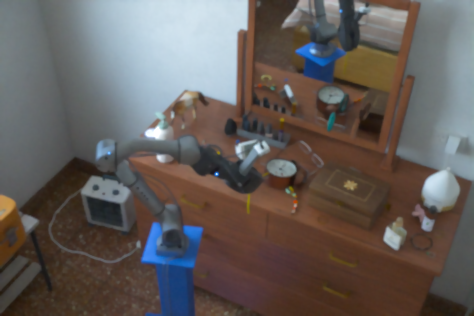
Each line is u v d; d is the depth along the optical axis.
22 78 2.792
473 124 2.128
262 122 2.358
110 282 2.871
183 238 2.044
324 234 2.081
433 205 2.014
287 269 2.324
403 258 1.987
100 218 3.068
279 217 2.132
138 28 2.563
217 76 2.529
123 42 2.653
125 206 2.952
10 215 2.286
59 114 3.123
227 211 2.271
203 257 2.534
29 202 3.119
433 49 2.023
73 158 3.352
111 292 2.831
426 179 2.255
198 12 2.369
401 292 2.116
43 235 3.071
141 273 2.911
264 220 2.206
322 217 2.110
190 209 2.368
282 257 2.293
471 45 1.956
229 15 2.311
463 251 2.511
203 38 2.437
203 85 2.596
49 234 3.076
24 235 2.410
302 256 2.235
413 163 2.317
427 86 2.118
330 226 2.081
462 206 2.159
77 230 3.098
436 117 2.178
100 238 3.063
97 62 2.809
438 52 2.022
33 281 2.868
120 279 2.884
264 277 2.425
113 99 2.919
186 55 2.534
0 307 2.604
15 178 2.978
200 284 2.676
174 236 1.936
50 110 3.047
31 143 2.999
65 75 2.971
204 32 2.416
